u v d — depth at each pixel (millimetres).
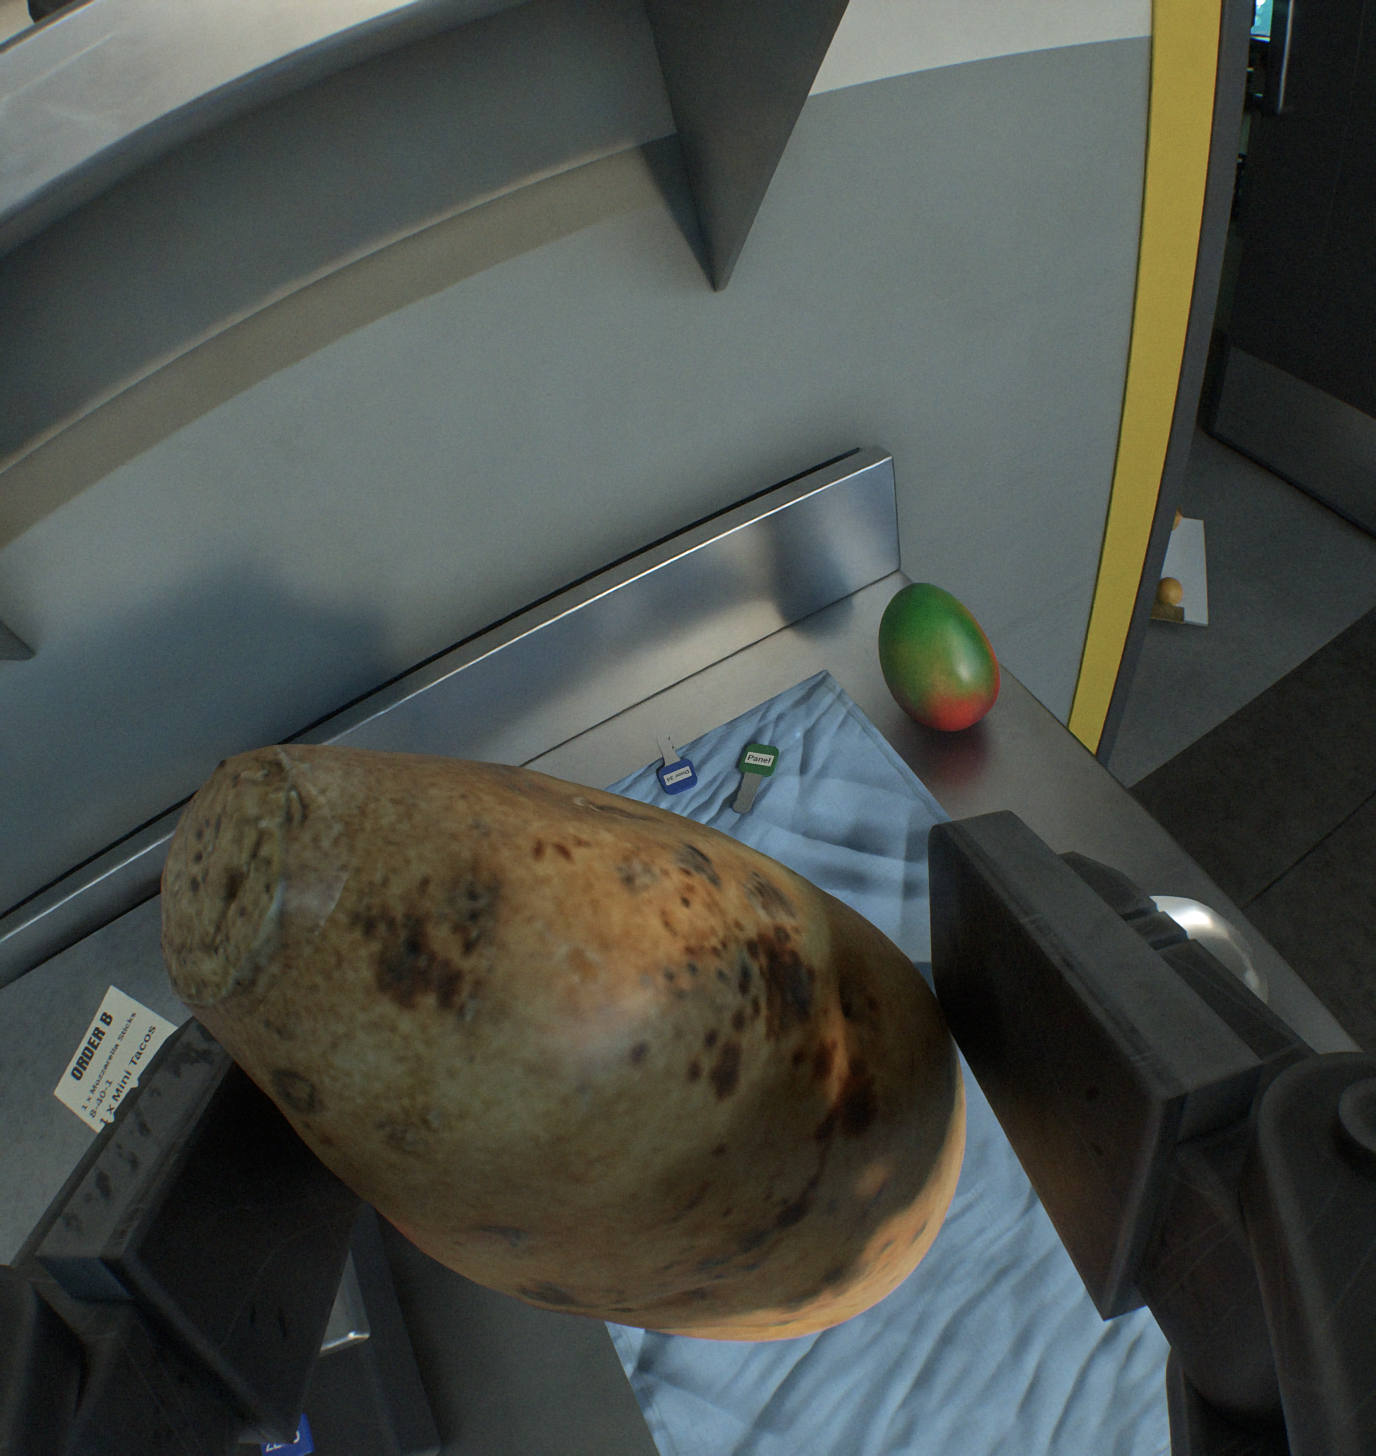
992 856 59
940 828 66
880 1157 53
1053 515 661
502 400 395
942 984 72
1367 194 1148
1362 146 1096
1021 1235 298
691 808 478
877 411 506
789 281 415
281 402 342
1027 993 51
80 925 439
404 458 392
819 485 482
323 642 443
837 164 374
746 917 50
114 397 300
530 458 426
